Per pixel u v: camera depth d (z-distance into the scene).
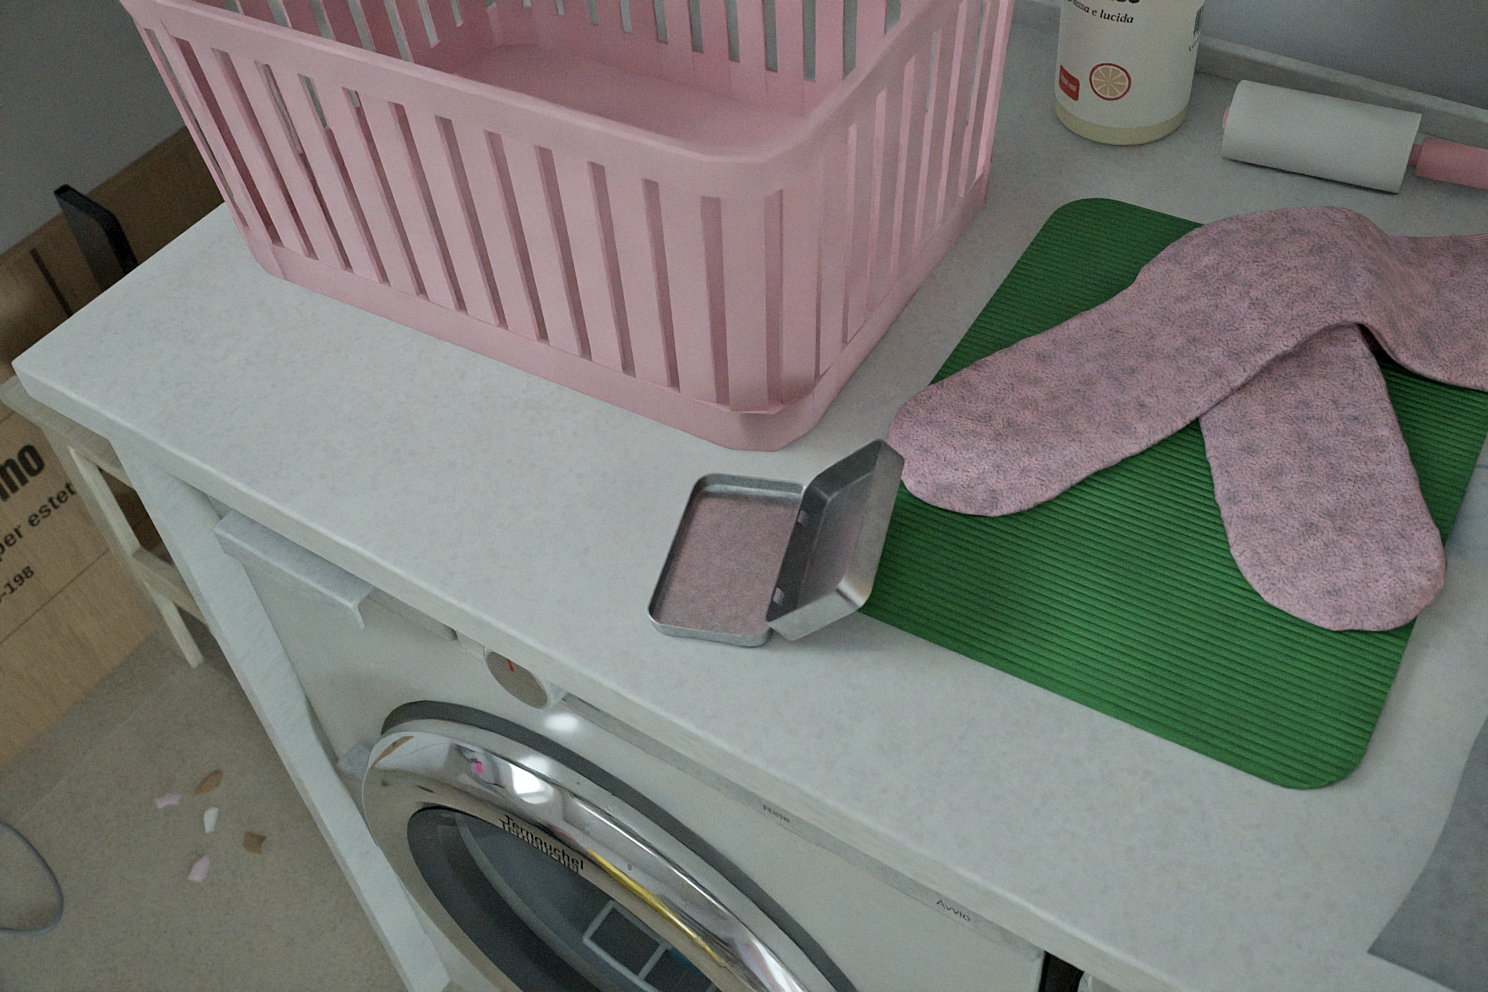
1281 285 0.760
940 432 0.747
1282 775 0.614
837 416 0.777
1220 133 0.913
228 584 1.055
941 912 0.772
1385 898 0.580
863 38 0.888
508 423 0.793
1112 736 0.639
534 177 0.688
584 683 0.690
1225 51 0.937
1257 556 0.681
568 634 0.697
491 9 1.017
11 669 1.737
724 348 0.812
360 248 0.815
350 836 1.299
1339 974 0.562
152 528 1.843
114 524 1.652
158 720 1.799
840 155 0.664
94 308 0.884
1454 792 0.608
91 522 1.769
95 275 1.520
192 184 1.750
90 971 1.587
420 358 0.832
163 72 0.796
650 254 0.685
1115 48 0.862
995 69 0.843
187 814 1.708
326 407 0.812
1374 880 0.586
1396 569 0.670
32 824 1.714
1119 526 0.708
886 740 0.646
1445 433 0.731
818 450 0.762
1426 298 0.771
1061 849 0.606
